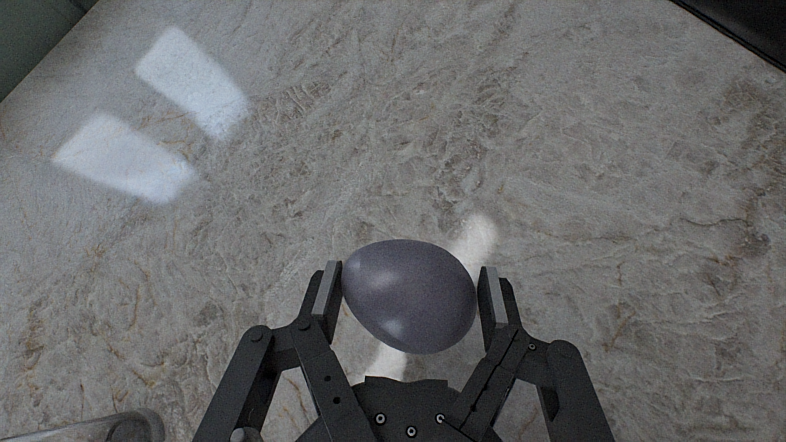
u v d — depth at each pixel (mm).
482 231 411
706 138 400
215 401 131
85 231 494
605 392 351
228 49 541
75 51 591
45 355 453
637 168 403
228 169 485
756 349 342
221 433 122
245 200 468
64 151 537
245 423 132
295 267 434
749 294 354
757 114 399
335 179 457
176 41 562
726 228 373
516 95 449
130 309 452
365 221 436
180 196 485
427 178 438
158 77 548
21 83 590
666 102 418
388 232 427
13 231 513
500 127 441
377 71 490
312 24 529
